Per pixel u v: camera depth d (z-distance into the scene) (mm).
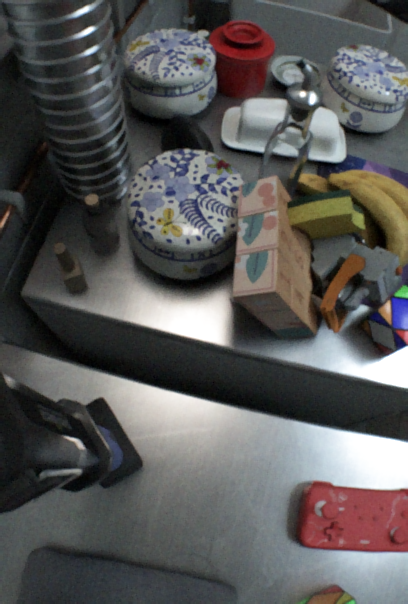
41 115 417
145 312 502
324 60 1148
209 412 457
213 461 435
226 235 445
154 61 550
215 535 402
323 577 385
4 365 465
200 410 458
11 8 288
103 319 501
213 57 571
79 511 404
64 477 177
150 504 412
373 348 497
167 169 466
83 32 324
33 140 537
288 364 487
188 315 504
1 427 123
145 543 394
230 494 421
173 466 431
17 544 382
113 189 542
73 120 411
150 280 520
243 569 387
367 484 429
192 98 587
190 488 422
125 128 505
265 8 1030
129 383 466
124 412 452
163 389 466
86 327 556
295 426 455
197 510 412
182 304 509
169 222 437
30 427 140
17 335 635
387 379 482
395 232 486
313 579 384
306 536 383
